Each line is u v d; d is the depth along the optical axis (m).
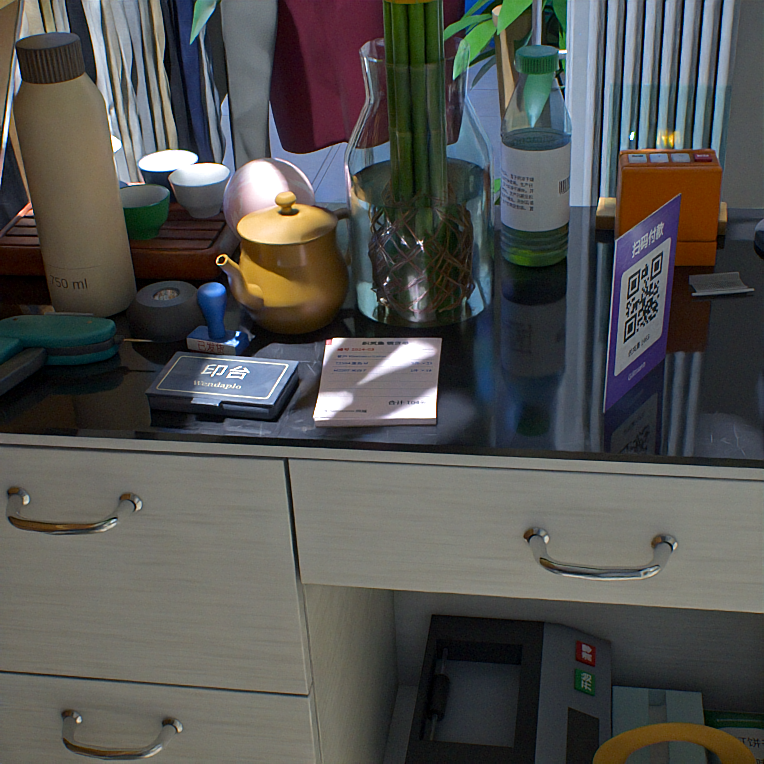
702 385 1.008
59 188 1.091
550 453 0.940
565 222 1.199
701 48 1.297
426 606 1.619
